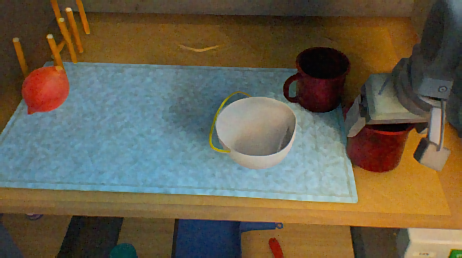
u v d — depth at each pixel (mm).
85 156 695
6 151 705
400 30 945
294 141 712
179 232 1376
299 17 989
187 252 1327
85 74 842
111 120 751
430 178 661
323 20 978
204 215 630
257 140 701
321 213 619
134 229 1390
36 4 918
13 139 724
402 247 646
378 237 1552
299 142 710
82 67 858
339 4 930
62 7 1012
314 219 622
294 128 660
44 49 911
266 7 943
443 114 432
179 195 644
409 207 625
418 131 630
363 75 837
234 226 1389
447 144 710
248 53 893
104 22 983
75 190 653
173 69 850
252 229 1317
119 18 994
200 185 651
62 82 741
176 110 767
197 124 742
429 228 621
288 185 649
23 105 782
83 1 998
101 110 770
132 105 778
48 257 1327
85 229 1590
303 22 974
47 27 966
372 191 645
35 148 709
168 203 634
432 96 441
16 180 663
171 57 886
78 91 807
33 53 901
